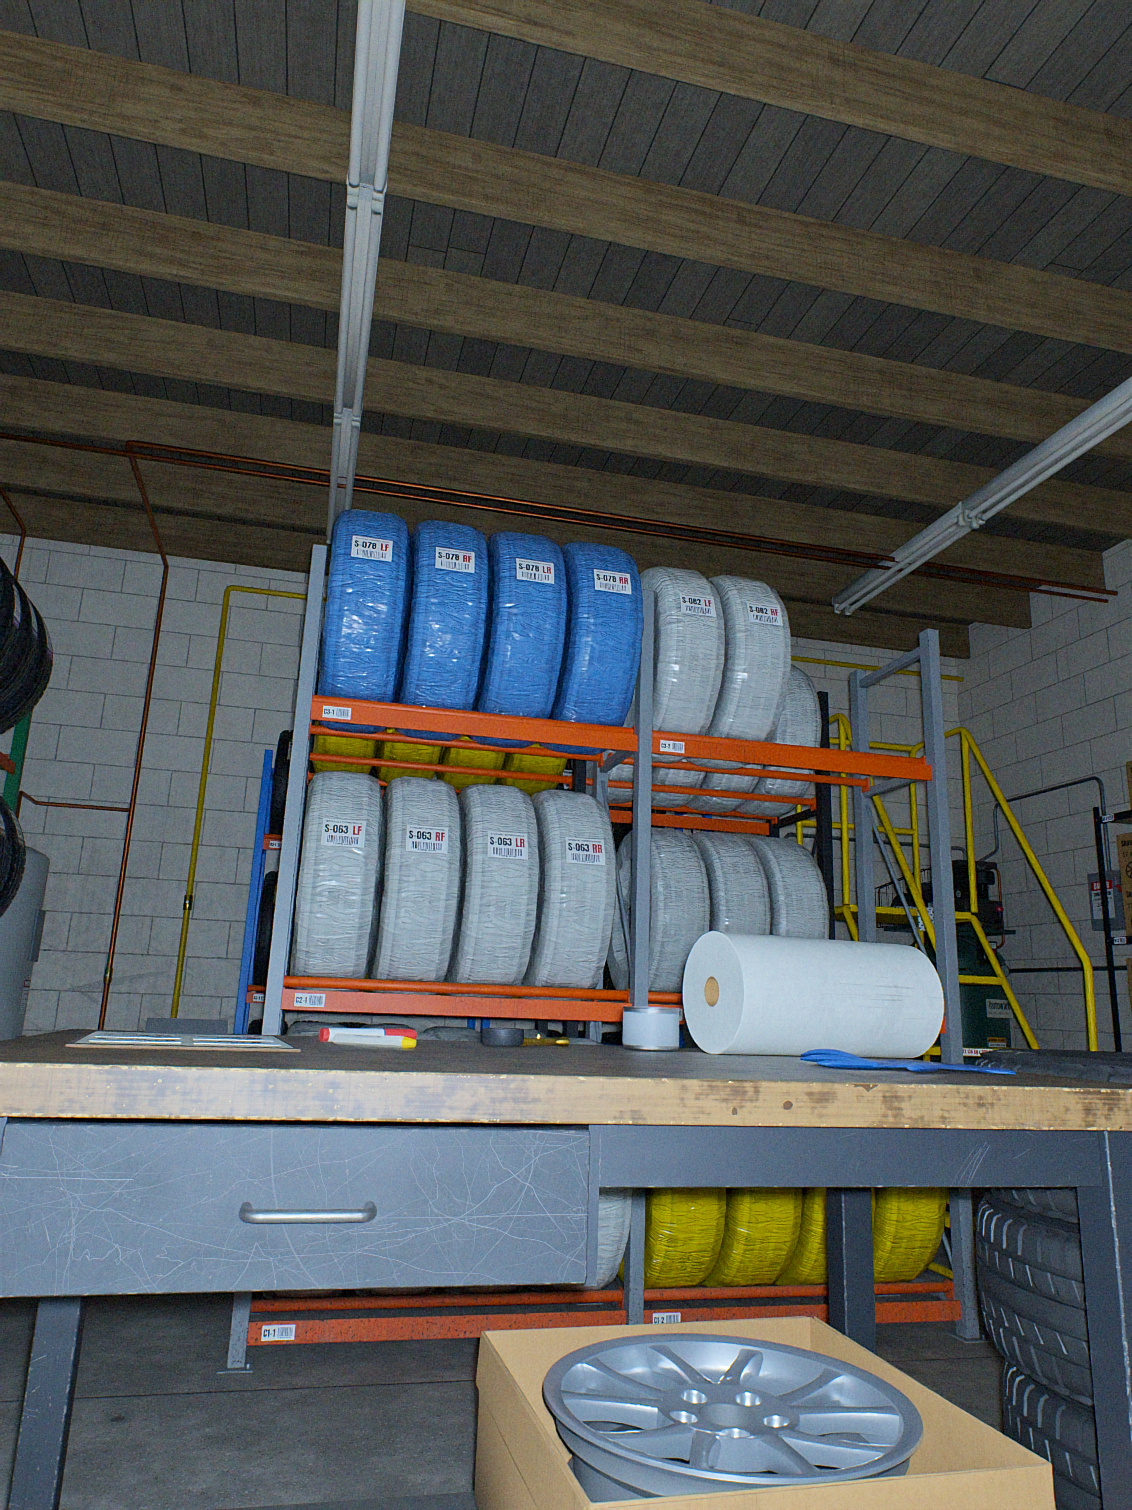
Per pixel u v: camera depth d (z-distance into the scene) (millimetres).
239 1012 4782
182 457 5135
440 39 2835
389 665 2785
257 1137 831
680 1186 925
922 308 3492
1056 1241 1263
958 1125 956
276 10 2770
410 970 2661
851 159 3178
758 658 3000
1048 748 6044
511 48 2853
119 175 3358
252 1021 4965
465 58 2889
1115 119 2985
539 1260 862
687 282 3747
